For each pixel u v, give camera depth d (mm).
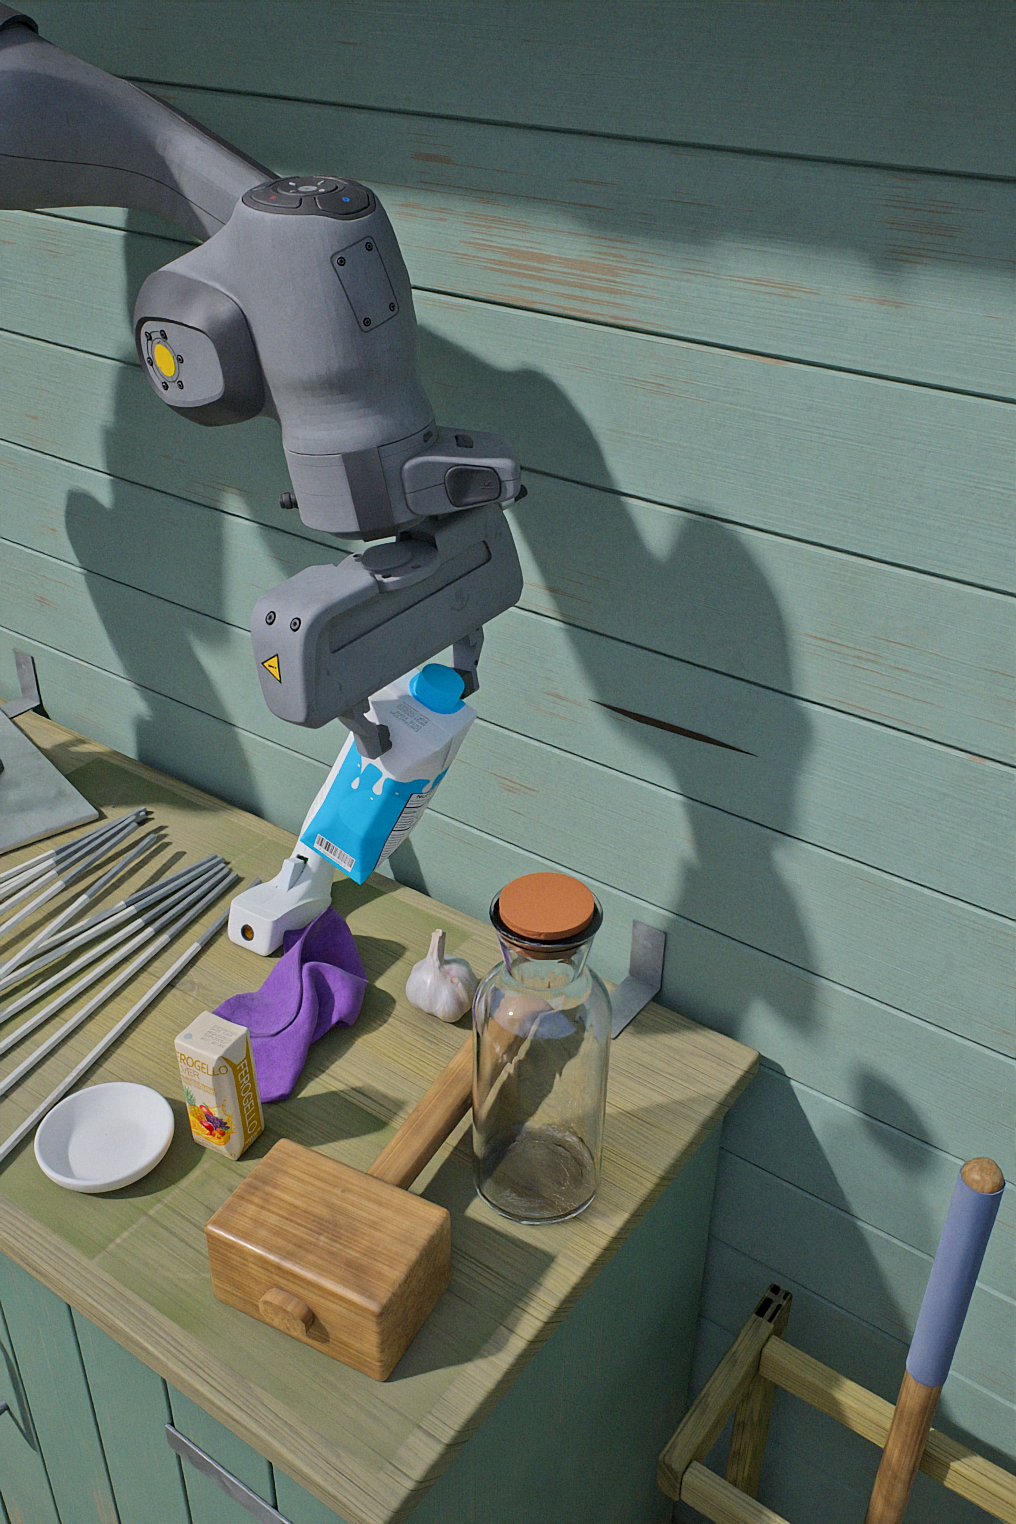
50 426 1301
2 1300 1060
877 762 923
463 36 874
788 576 902
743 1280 1240
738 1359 1078
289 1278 828
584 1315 995
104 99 848
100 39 1055
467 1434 825
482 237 929
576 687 1053
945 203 747
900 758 912
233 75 995
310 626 765
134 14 1025
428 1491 803
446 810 1204
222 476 1188
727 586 933
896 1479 1013
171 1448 970
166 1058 1067
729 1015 1107
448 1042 1085
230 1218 854
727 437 885
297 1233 845
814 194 786
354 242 710
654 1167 981
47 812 1333
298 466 773
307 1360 850
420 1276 842
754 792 995
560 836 1133
